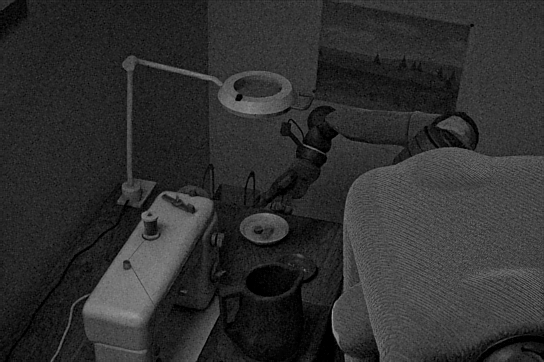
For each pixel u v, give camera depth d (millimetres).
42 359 1663
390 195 1245
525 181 1277
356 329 1212
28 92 1661
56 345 1696
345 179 2870
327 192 2912
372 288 1142
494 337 1038
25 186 1723
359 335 1211
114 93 2064
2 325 1729
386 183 1269
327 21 2557
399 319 1069
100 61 1952
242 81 1875
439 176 1271
